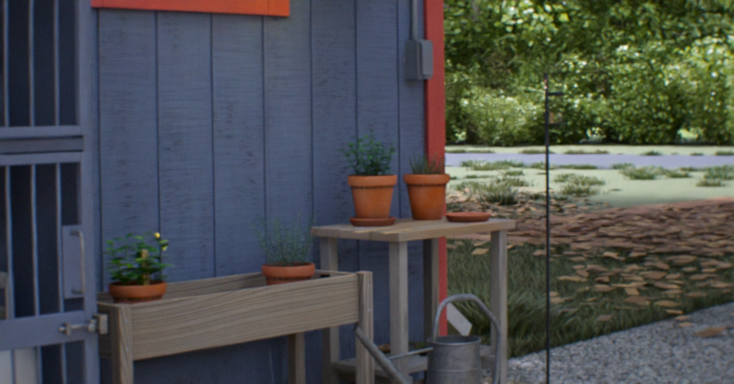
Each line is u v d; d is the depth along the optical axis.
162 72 3.761
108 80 3.623
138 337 3.277
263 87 4.050
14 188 3.281
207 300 3.439
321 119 4.229
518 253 8.594
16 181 3.273
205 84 3.878
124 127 3.667
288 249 4.135
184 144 3.825
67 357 3.152
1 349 2.847
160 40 3.752
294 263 3.804
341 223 4.304
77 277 2.995
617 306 6.039
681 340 5.275
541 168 21.750
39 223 3.209
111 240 3.641
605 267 7.759
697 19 38.872
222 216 3.936
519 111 38.032
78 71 2.992
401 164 4.510
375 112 4.411
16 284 3.293
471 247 8.810
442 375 3.778
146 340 3.295
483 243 9.248
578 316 5.739
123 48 3.658
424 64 4.479
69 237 2.978
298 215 4.163
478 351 3.810
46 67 3.164
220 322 3.473
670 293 6.406
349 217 4.330
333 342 4.131
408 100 4.530
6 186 2.861
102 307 3.287
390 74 4.462
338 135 4.286
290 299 3.656
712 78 35.663
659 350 5.071
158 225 3.769
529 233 9.465
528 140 40.175
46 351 3.214
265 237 4.070
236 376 3.991
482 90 38.399
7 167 2.860
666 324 5.681
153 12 3.731
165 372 3.792
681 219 10.886
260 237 3.833
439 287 4.638
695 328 5.565
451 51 43.256
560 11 41.391
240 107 3.979
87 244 3.015
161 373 3.781
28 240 3.246
